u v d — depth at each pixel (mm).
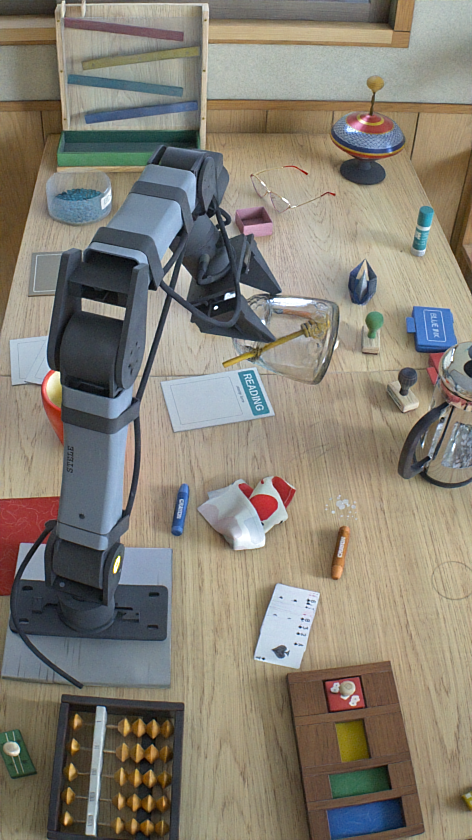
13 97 1820
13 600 848
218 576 974
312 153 1841
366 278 1478
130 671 847
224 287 996
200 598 946
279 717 813
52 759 751
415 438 996
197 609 933
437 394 1037
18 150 1898
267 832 684
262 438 1166
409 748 771
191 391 1234
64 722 767
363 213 1650
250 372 1272
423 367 1293
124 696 829
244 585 964
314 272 1488
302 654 881
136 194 862
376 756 752
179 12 1650
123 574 959
